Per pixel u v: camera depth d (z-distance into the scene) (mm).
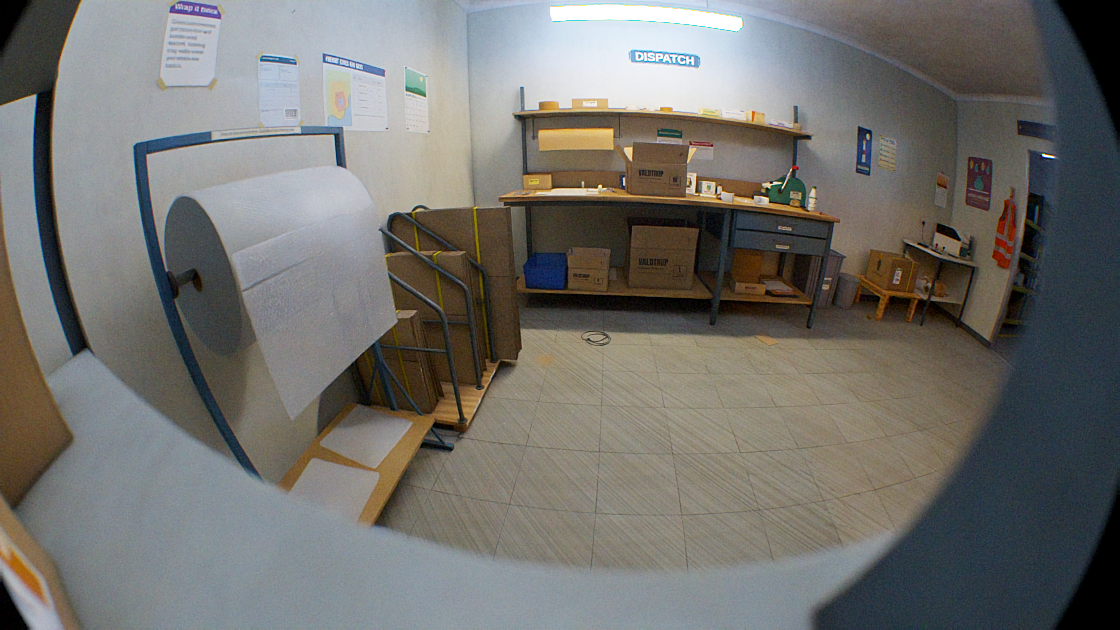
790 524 887
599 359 2006
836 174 2272
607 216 2862
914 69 1471
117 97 269
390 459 1081
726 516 987
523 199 2161
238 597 55
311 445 1103
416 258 1453
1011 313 1735
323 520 91
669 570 839
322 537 85
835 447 1155
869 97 1850
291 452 1056
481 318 1814
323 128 812
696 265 2830
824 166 2276
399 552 85
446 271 1443
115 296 404
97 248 334
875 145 2031
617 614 68
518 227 3027
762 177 2465
